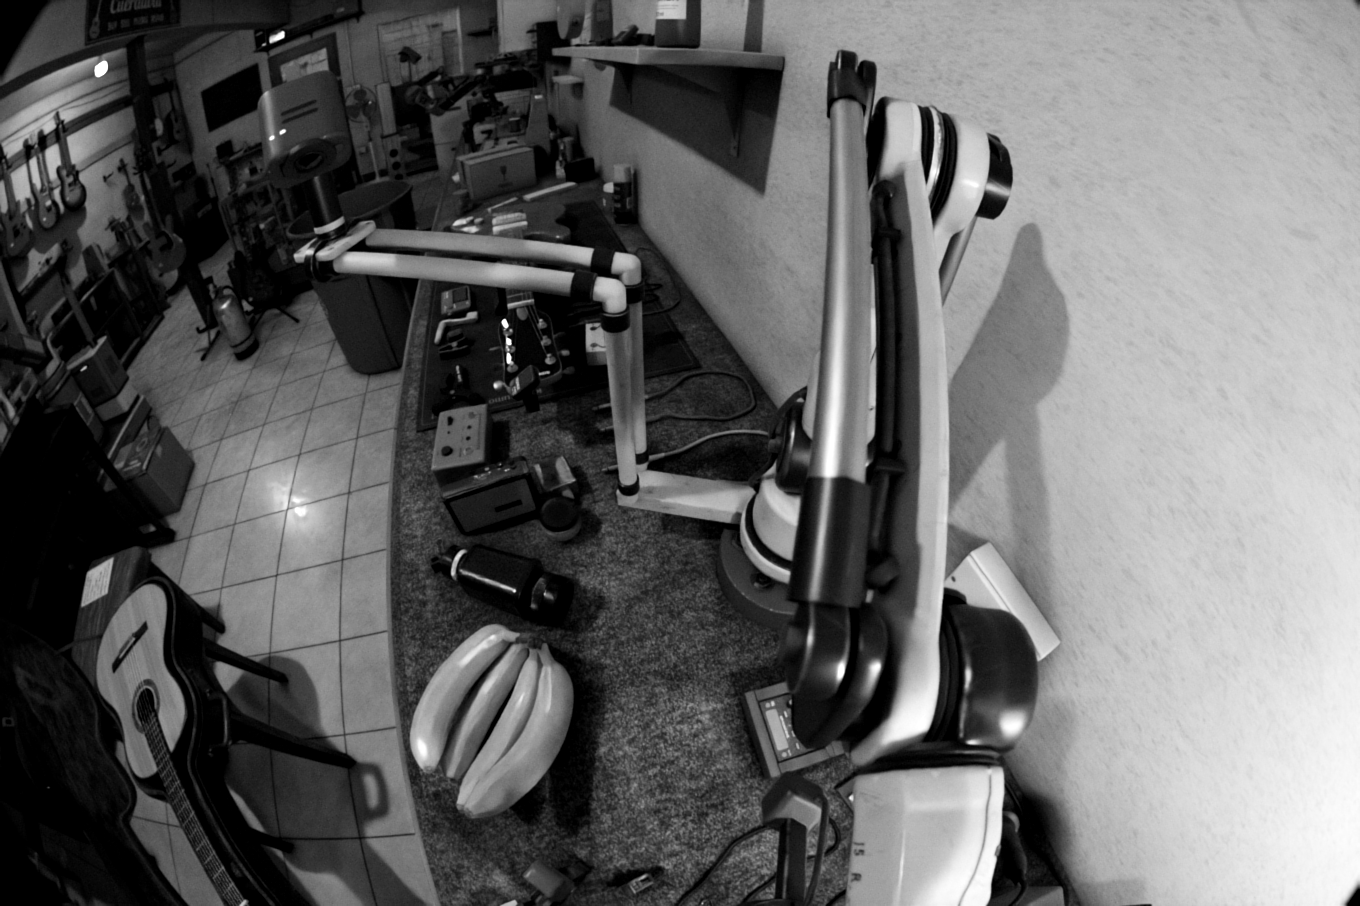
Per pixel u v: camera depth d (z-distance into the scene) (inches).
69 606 23.47
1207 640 7.50
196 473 58.34
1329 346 3.75
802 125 19.65
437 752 12.91
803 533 4.39
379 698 41.46
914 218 7.13
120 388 50.55
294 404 72.14
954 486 17.18
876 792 4.18
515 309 27.82
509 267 12.66
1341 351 3.44
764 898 12.30
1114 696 10.60
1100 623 11.30
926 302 6.47
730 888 12.59
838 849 13.59
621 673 18.41
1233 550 6.89
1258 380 5.86
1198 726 7.30
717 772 15.80
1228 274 6.02
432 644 18.28
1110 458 10.55
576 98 68.97
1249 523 6.43
